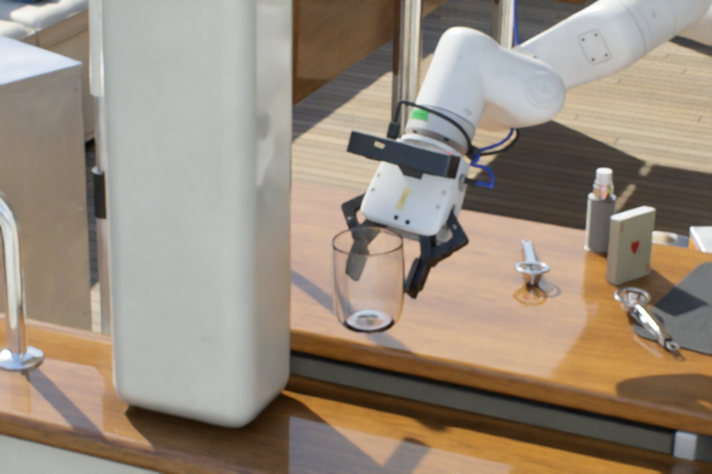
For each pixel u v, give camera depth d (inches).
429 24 253.77
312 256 89.31
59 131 128.71
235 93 70.42
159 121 72.03
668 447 94.71
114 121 72.94
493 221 94.19
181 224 73.43
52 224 130.74
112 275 75.98
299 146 204.53
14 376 81.57
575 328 82.10
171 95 71.36
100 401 79.48
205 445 75.97
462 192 76.86
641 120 215.77
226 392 75.71
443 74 77.13
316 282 86.34
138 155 73.03
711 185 195.44
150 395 77.32
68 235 132.23
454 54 77.27
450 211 76.16
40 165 128.27
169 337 75.78
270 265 75.37
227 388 75.62
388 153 74.80
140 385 77.34
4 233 80.20
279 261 76.22
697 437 75.49
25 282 130.37
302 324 81.90
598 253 90.43
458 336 81.05
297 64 175.29
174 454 75.46
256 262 73.97
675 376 77.75
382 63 235.58
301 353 101.85
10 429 78.32
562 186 194.21
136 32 70.94
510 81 77.47
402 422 78.24
